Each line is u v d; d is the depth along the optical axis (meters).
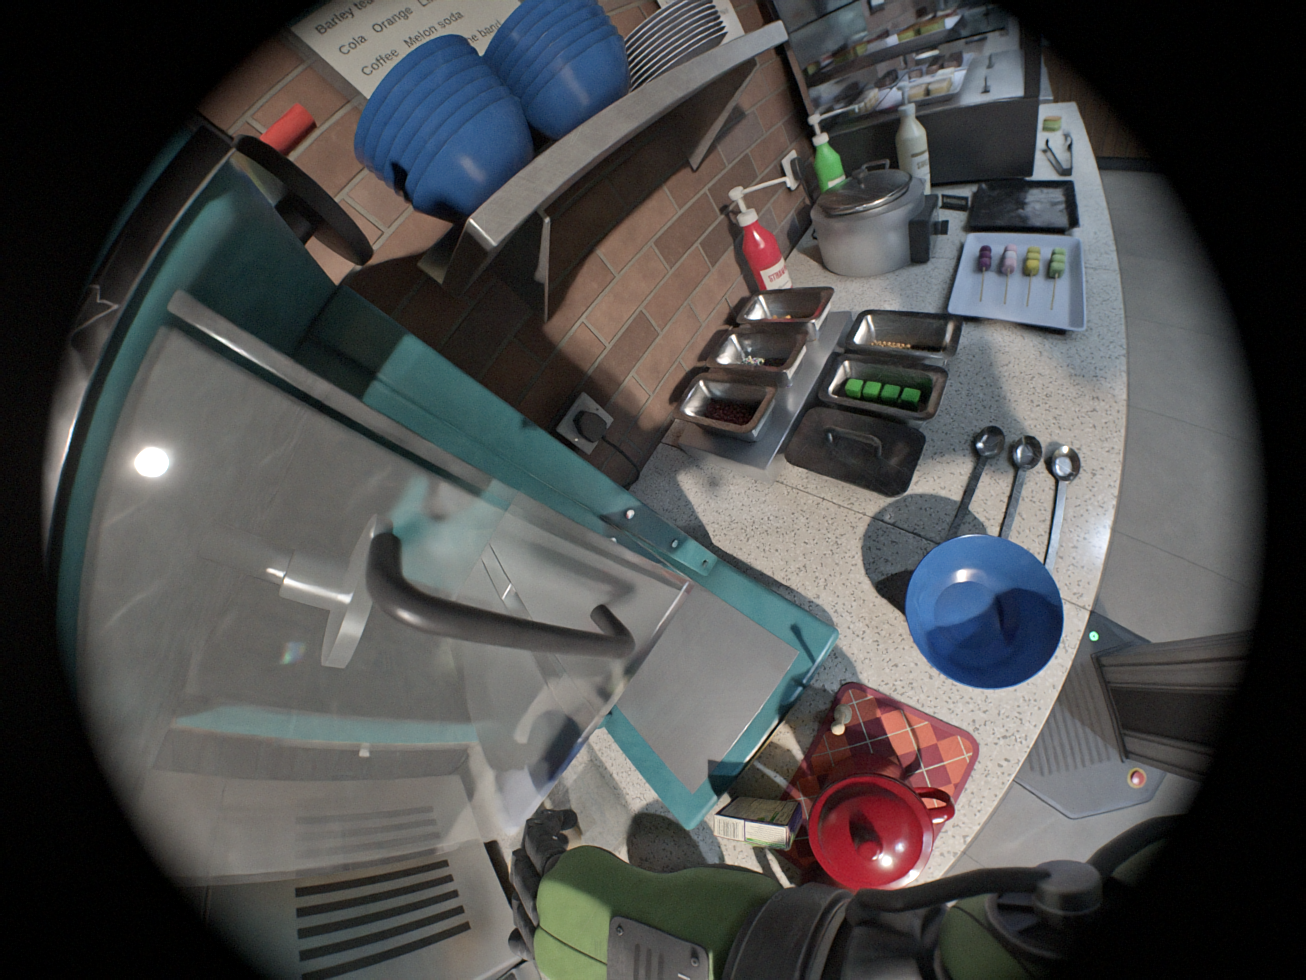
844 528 0.409
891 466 0.343
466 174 0.193
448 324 0.381
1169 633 0.403
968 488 0.323
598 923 0.075
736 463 0.512
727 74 0.286
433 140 0.159
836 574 0.391
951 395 0.378
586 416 0.534
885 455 0.352
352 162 0.215
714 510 0.548
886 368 0.401
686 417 0.520
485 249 0.205
